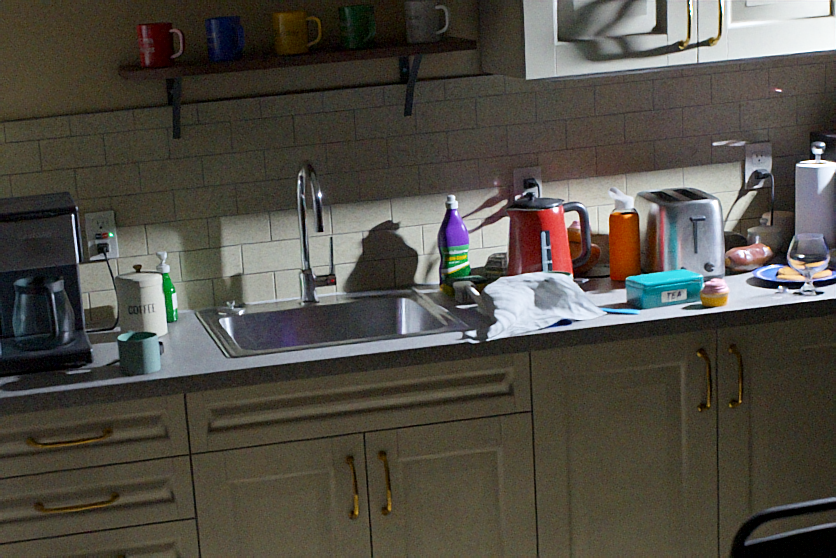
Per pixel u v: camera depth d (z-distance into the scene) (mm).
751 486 3869
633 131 4202
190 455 3620
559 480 3770
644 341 3725
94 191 3996
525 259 3928
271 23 3983
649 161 4229
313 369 3560
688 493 3836
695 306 3754
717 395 3791
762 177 4246
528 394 3706
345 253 4145
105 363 3663
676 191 4134
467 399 3687
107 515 3598
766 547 2835
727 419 3808
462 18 4063
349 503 3692
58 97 3936
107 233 4013
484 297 3778
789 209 4329
